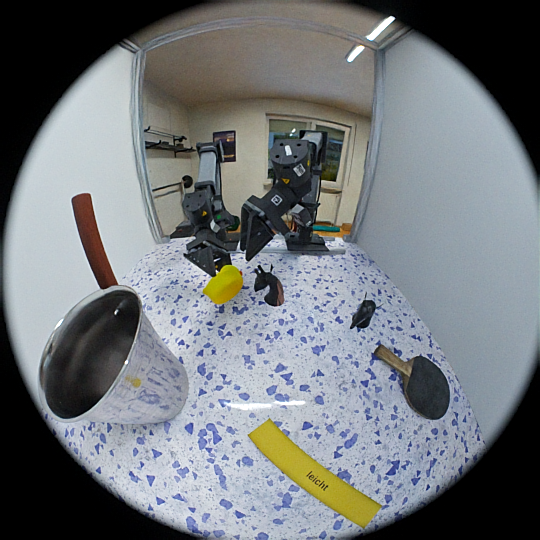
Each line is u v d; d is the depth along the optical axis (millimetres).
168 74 571
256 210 249
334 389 230
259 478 100
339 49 415
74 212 88
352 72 688
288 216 2952
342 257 634
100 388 103
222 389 224
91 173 221
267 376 254
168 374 155
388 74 215
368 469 94
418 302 370
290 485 91
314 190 509
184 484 67
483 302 152
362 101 1224
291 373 260
